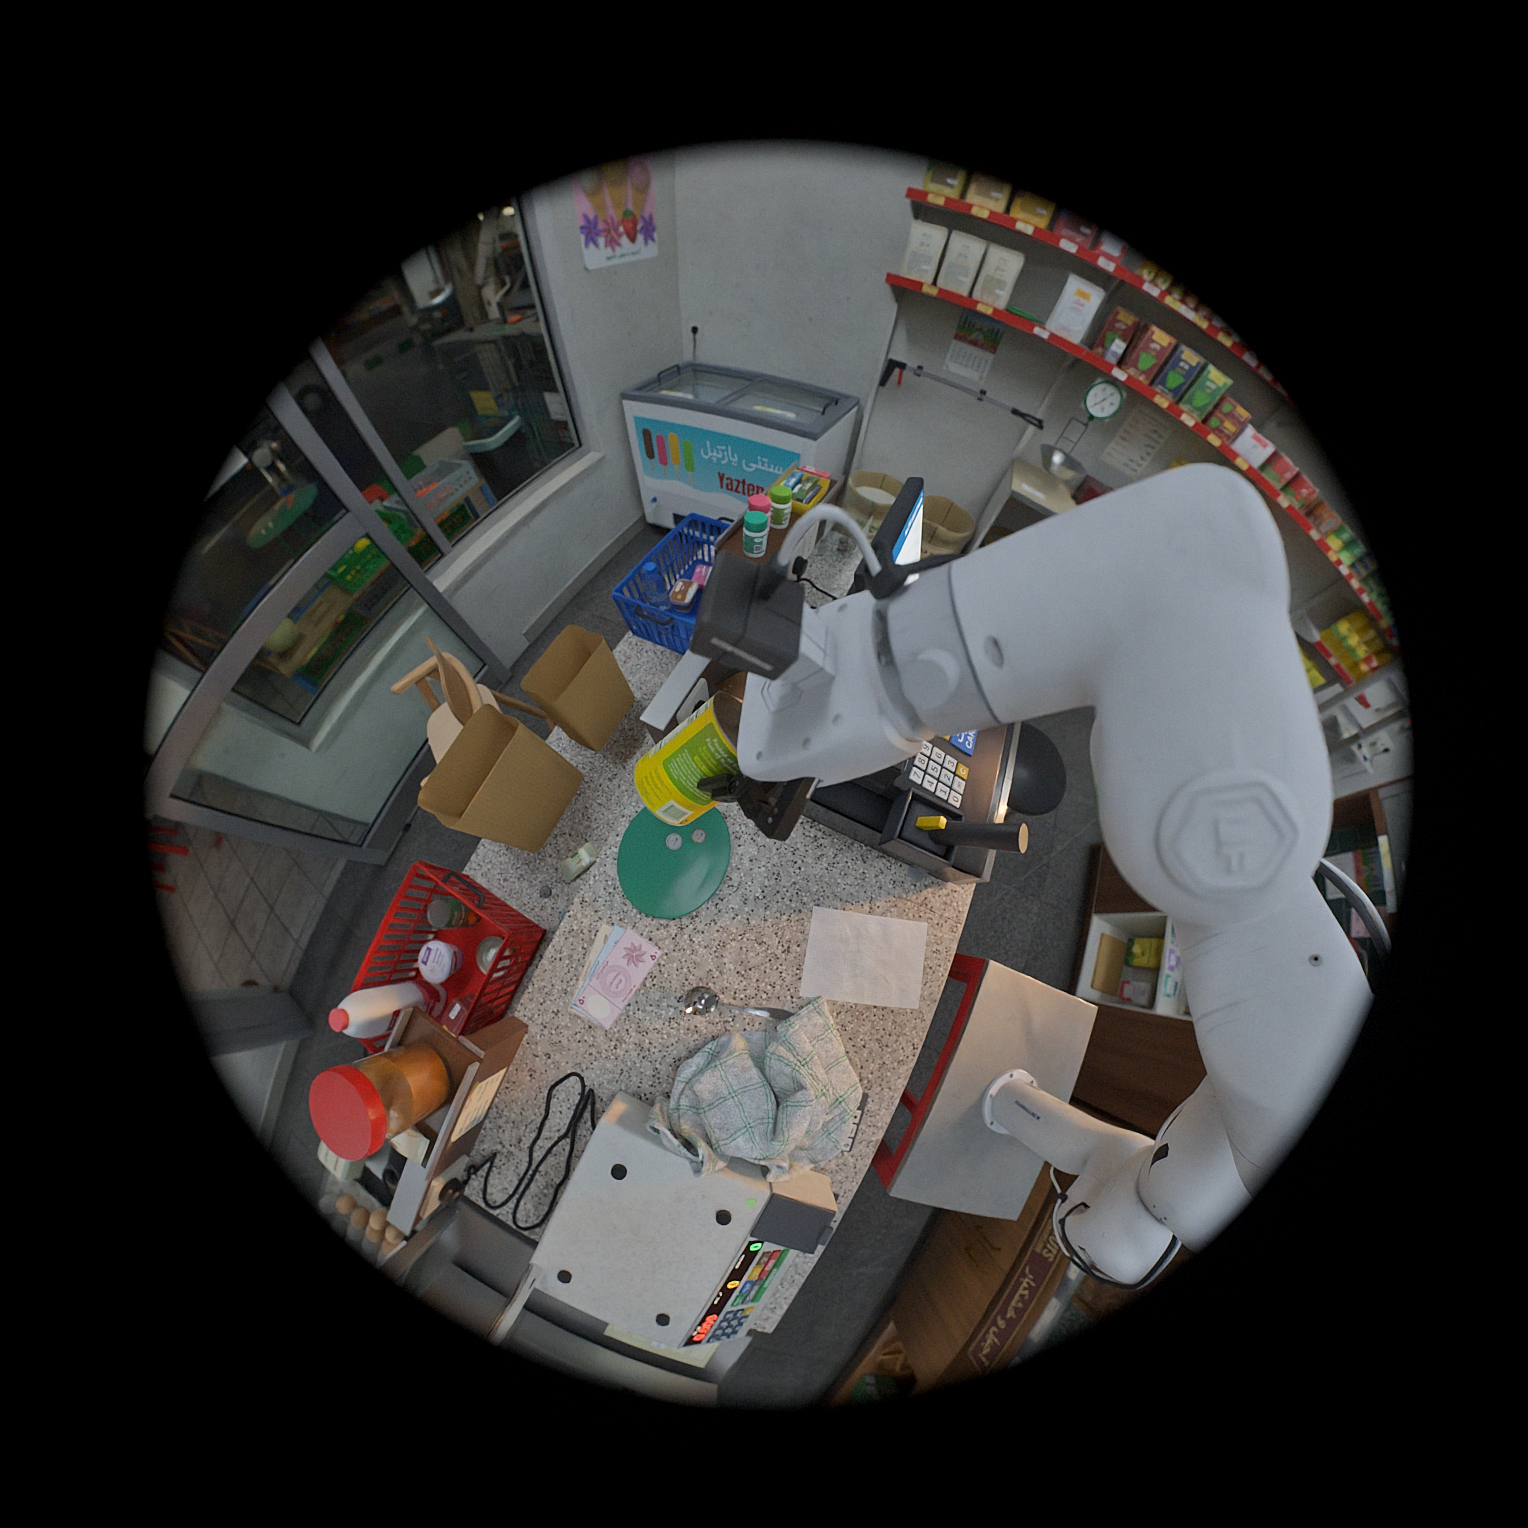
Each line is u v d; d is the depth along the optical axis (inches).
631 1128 15.12
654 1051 19.47
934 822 17.47
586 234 27.14
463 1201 14.13
